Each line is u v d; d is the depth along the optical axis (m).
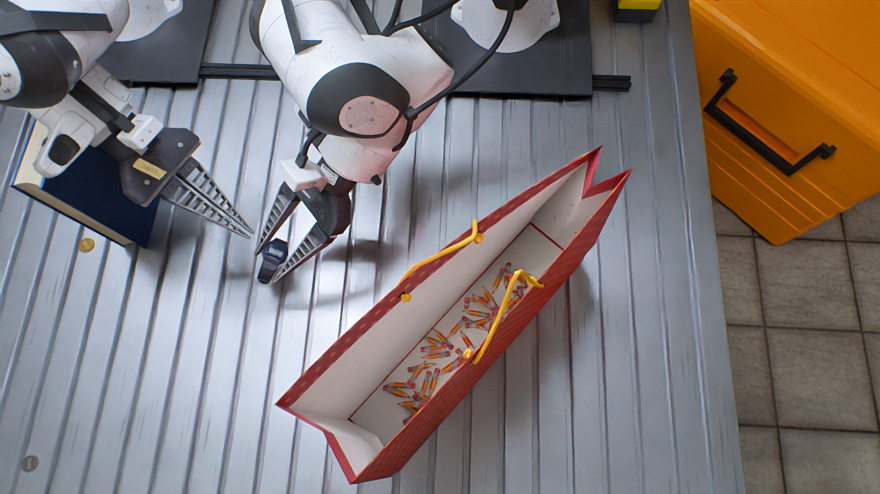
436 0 0.973
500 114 0.930
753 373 1.590
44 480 0.760
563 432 0.771
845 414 1.552
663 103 0.933
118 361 0.809
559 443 0.766
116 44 0.953
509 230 0.679
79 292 0.843
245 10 1.019
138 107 0.943
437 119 0.929
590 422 0.774
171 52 0.946
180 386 0.797
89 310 0.835
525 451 0.764
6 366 0.809
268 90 0.951
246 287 0.842
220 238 0.867
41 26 0.446
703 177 0.889
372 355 0.627
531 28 0.910
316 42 0.515
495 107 0.935
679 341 0.808
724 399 0.782
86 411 0.788
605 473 0.765
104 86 0.590
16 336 0.823
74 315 0.832
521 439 0.769
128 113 0.617
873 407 1.557
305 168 0.627
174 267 0.853
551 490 0.748
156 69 0.936
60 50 0.463
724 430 0.769
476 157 0.919
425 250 0.857
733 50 1.318
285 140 0.920
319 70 0.508
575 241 0.562
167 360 0.809
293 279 0.845
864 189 1.308
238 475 0.759
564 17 0.959
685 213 0.883
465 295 0.831
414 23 0.546
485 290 0.818
